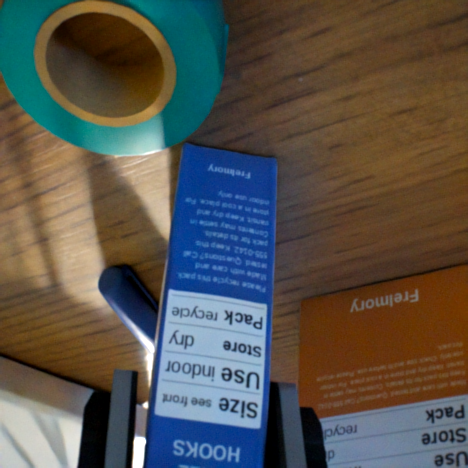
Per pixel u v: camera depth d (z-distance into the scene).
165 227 0.243
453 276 0.244
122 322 0.298
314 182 0.218
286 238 0.242
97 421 0.161
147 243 0.251
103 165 0.220
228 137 0.206
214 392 0.167
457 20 0.166
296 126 0.200
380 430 0.226
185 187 0.198
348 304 0.259
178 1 0.148
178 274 0.183
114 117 0.177
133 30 0.177
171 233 0.189
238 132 0.204
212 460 0.158
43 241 0.255
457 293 0.240
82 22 0.176
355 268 0.253
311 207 0.228
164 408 0.163
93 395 0.166
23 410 0.344
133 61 0.185
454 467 0.208
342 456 0.228
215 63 0.161
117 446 0.152
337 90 0.188
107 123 0.178
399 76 0.182
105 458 0.149
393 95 0.187
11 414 0.351
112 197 0.232
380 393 0.233
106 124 0.178
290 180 0.219
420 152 0.204
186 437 0.160
